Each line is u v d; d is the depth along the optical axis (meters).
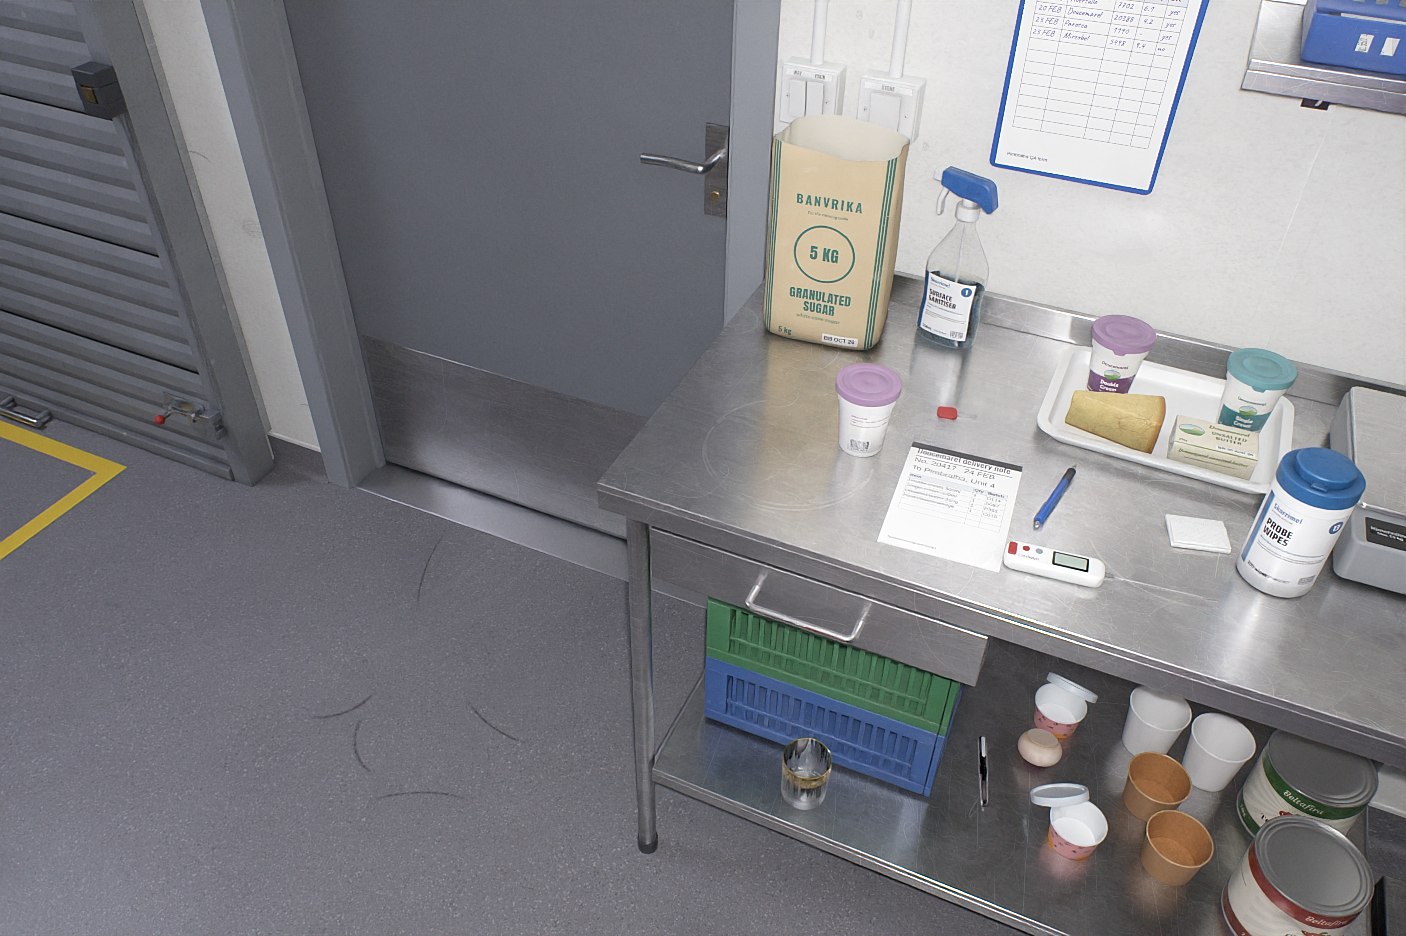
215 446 2.742
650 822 1.926
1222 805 1.774
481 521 2.664
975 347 1.665
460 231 2.254
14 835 1.994
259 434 2.723
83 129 2.263
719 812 2.055
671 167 1.952
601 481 1.407
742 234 1.824
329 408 2.591
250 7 2.041
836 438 1.484
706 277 2.061
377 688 2.268
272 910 1.891
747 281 1.875
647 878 1.949
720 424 1.504
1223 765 1.736
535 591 2.490
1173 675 1.192
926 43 1.528
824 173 1.490
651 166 1.968
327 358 2.521
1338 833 1.569
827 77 1.571
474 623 2.411
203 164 2.294
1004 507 1.378
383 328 2.531
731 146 1.748
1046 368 1.624
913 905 1.917
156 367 2.640
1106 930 1.607
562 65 1.923
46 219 2.505
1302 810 1.633
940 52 1.527
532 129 2.030
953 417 1.520
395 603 2.454
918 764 1.725
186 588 2.479
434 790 2.081
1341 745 1.152
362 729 2.187
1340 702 1.148
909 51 1.544
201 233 2.380
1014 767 1.824
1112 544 1.330
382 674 2.296
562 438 2.493
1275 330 1.558
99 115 2.098
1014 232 1.636
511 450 2.593
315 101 2.212
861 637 1.363
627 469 1.426
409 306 2.451
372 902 1.905
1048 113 1.479
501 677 2.295
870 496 1.392
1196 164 1.472
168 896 1.908
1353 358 1.535
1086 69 1.427
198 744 2.153
